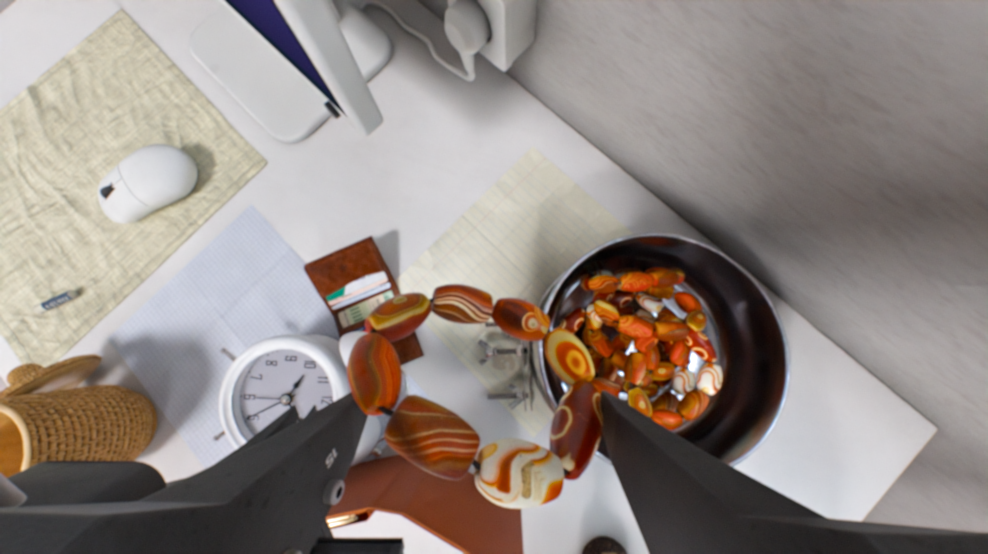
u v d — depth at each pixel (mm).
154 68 432
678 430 319
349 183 389
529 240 364
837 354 326
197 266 386
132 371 372
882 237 220
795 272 299
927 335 249
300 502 83
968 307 214
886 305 256
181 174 376
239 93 405
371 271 350
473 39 287
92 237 400
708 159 277
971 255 191
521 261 361
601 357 324
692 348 285
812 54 177
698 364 330
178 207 399
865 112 179
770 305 268
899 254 221
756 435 258
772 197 259
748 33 191
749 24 187
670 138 290
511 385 337
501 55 307
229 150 406
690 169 299
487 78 398
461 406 342
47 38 453
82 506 53
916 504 446
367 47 402
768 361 278
